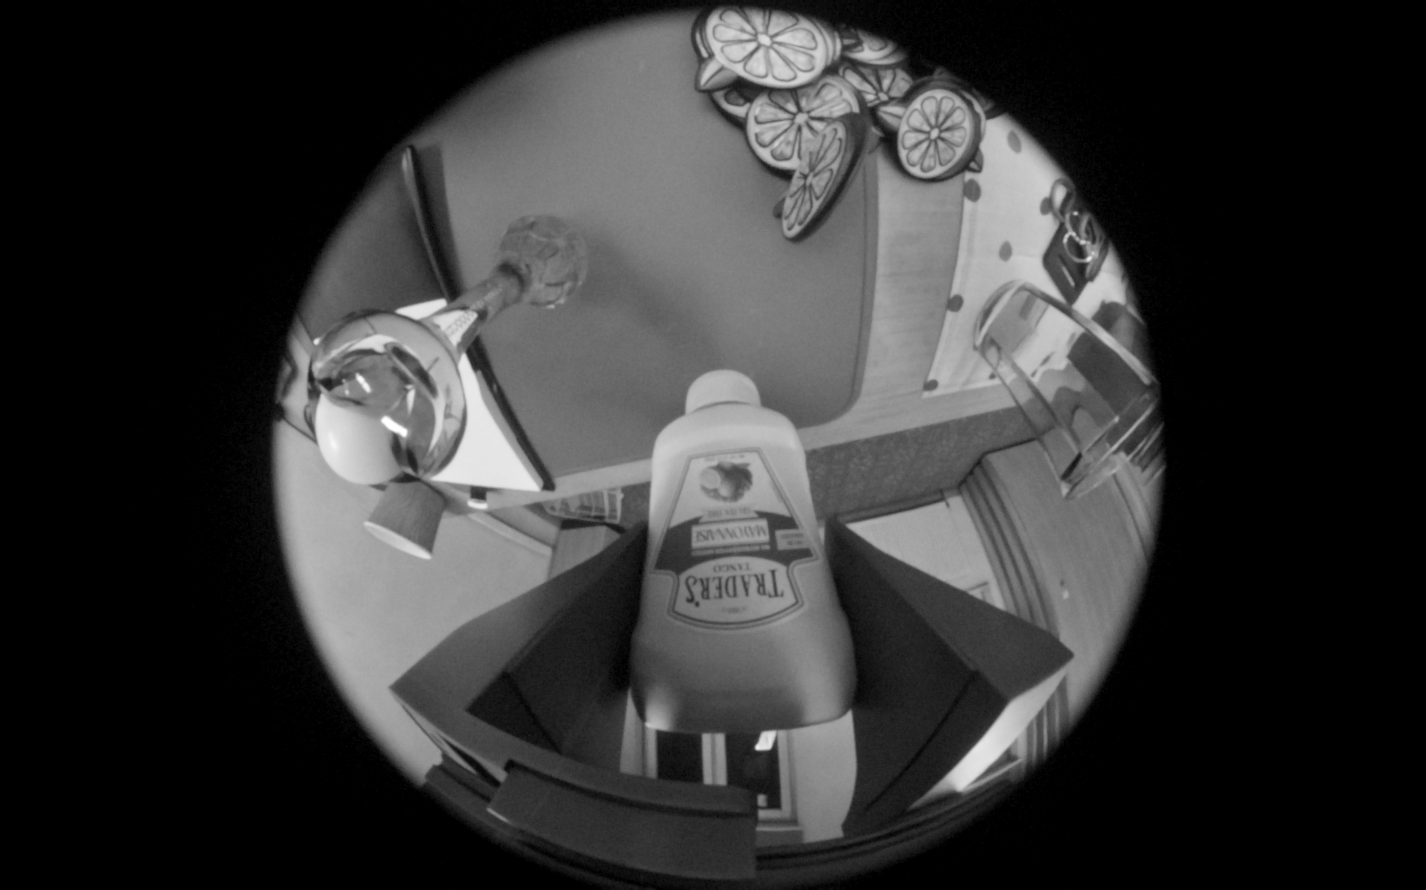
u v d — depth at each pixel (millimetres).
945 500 1843
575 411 155
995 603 1325
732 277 100
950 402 159
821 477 1642
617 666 64
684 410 160
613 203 74
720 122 54
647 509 1895
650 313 111
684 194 74
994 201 58
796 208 61
